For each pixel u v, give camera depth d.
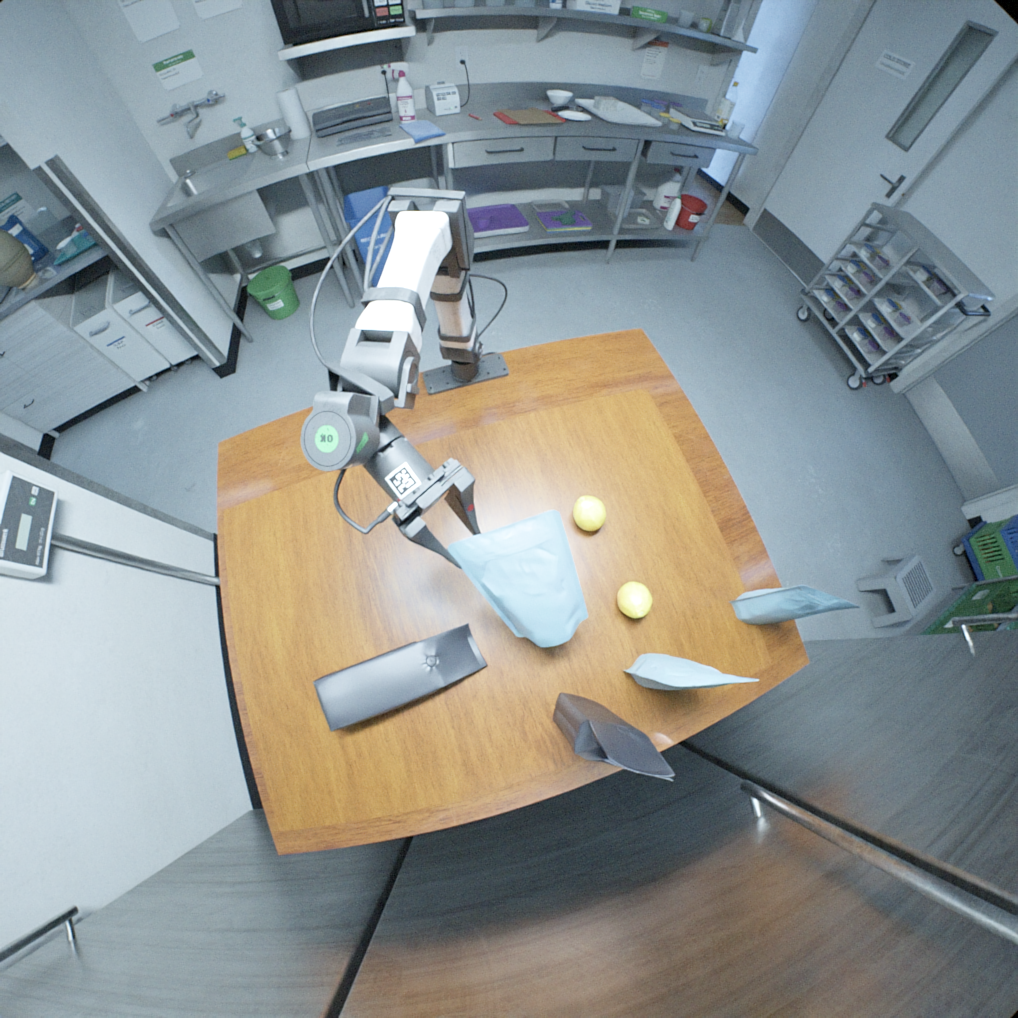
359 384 0.319
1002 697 0.307
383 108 1.134
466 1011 0.231
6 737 0.375
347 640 0.613
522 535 0.407
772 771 0.504
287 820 0.494
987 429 1.340
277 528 0.680
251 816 0.884
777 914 0.239
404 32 0.794
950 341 1.375
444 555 0.396
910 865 0.176
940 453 1.689
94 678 0.629
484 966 0.293
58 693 0.519
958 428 1.524
